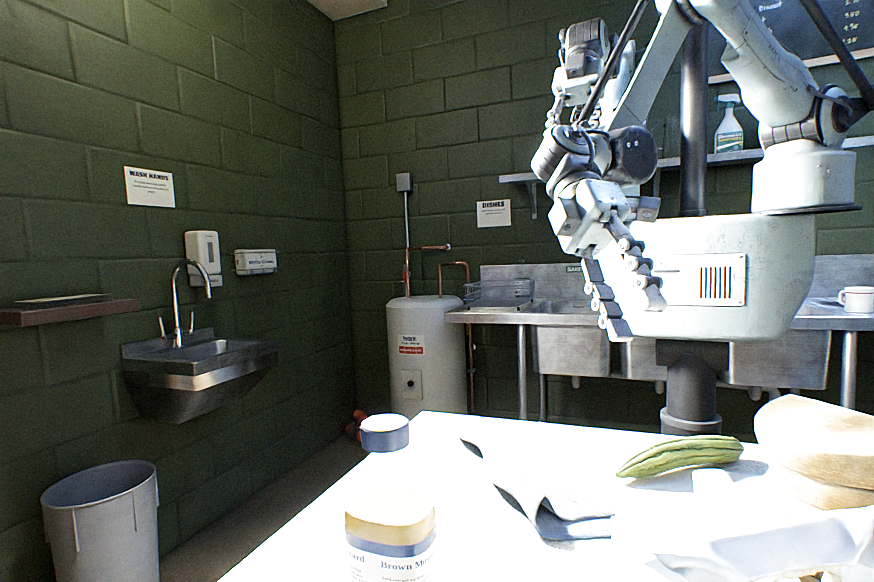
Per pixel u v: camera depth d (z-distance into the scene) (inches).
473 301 103.68
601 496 20.61
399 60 112.29
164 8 74.48
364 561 12.75
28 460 57.36
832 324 64.83
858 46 79.46
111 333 66.49
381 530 12.43
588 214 20.66
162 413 67.69
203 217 81.24
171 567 71.31
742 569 8.27
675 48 28.55
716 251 35.18
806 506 13.97
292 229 103.33
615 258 39.52
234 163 87.78
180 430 76.84
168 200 74.83
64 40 61.29
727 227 34.70
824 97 31.22
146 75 71.57
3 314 51.34
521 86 101.88
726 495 14.99
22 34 57.16
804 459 13.54
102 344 65.33
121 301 59.97
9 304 55.60
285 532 19.01
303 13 106.85
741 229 34.35
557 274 102.63
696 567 8.36
